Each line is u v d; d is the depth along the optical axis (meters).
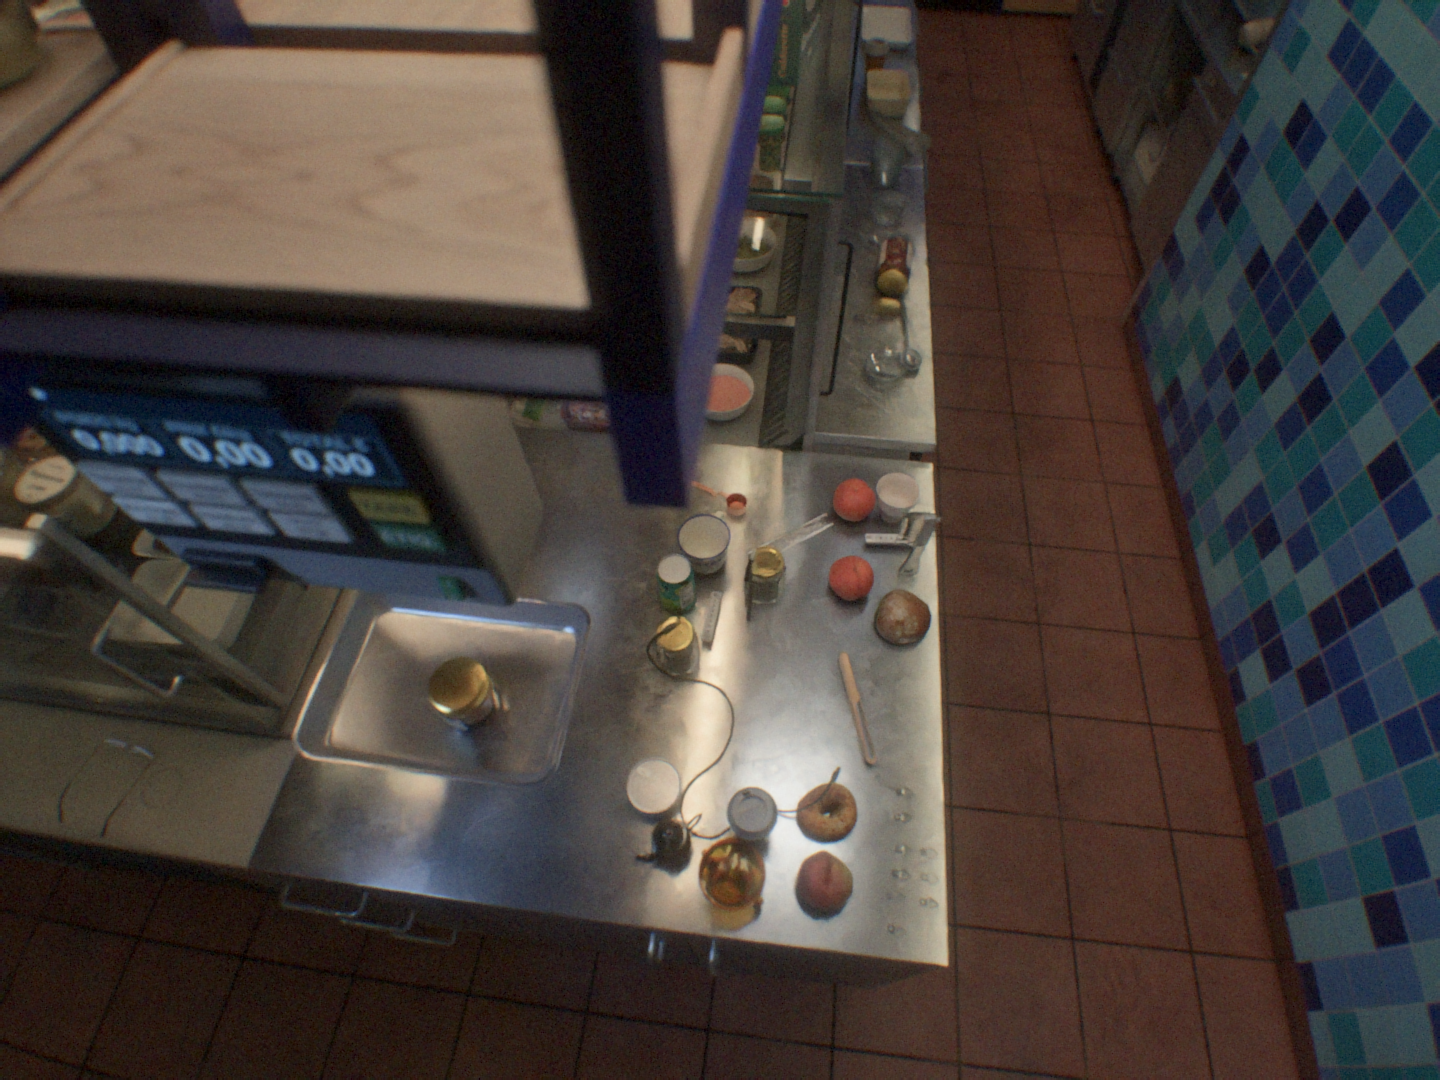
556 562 1.484
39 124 0.526
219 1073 1.739
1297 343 2.007
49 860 1.895
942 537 2.580
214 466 0.617
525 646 1.131
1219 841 2.018
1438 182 1.565
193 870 1.597
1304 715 1.847
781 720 1.302
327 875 1.164
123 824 1.206
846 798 1.193
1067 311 3.223
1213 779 2.112
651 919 1.129
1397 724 1.559
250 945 1.894
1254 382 2.190
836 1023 1.797
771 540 1.504
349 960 1.877
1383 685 1.608
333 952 1.887
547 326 0.405
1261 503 2.106
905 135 2.271
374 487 0.615
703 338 0.452
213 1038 1.779
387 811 1.219
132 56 0.573
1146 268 3.134
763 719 1.303
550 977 1.856
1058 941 1.890
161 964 1.868
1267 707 1.993
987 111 4.165
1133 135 3.570
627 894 1.149
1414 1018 1.414
